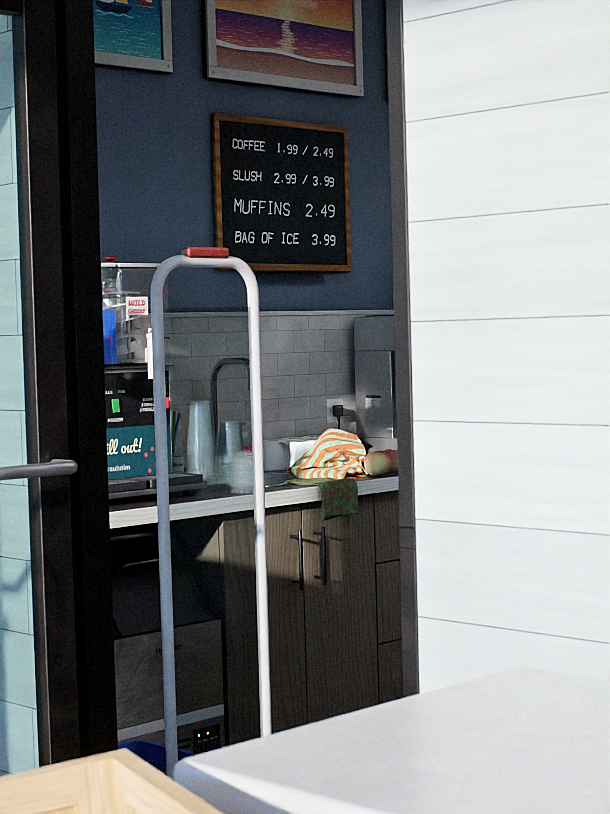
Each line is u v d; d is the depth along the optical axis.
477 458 2.293
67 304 3.043
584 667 2.177
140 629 4.081
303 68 5.262
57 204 2.961
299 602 4.474
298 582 4.427
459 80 2.277
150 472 4.358
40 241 2.937
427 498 2.365
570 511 2.180
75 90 3.033
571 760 1.640
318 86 5.298
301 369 5.284
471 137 2.268
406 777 1.596
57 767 1.594
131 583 4.173
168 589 3.326
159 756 3.918
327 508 4.484
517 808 1.481
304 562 4.485
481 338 2.275
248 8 5.080
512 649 2.266
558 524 2.196
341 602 4.597
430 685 2.382
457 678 2.343
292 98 5.254
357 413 5.415
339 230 5.400
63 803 1.591
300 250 5.268
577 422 2.164
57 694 2.980
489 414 2.272
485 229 2.259
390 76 2.366
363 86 5.499
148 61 4.775
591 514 2.155
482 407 2.281
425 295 2.346
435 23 2.303
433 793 1.538
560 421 2.184
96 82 4.674
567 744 1.704
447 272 2.314
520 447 2.236
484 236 2.261
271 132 5.164
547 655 2.222
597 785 1.547
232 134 5.042
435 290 2.332
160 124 4.851
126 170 4.760
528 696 1.934
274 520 4.399
